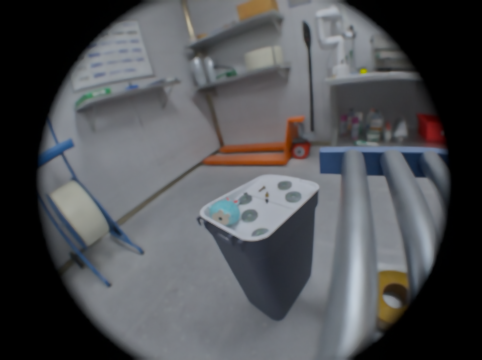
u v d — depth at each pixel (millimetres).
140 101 1624
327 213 1107
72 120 1146
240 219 507
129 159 1581
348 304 143
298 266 593
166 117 1902
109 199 1440
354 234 207
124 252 1179
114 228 1274
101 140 1355
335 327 133
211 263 968
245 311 710
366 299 143
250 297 649
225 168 2100
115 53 1344
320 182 1423
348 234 211
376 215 991
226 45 1994
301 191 557
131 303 824
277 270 469
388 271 452
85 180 1268
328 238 942
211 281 870
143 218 1521
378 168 407
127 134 1546
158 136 1834
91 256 1199
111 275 1010
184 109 2113
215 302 770
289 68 1848
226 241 443
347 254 189
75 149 1189
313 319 625
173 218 1426
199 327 682
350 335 121
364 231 207
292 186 590
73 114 1146
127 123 1537
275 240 402
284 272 510
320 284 739
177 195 1762
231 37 1921
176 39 1898
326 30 1510
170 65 1876
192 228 1267
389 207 1016
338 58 1168
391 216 953
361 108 1734
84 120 1225
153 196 1817
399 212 235
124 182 1552
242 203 562
